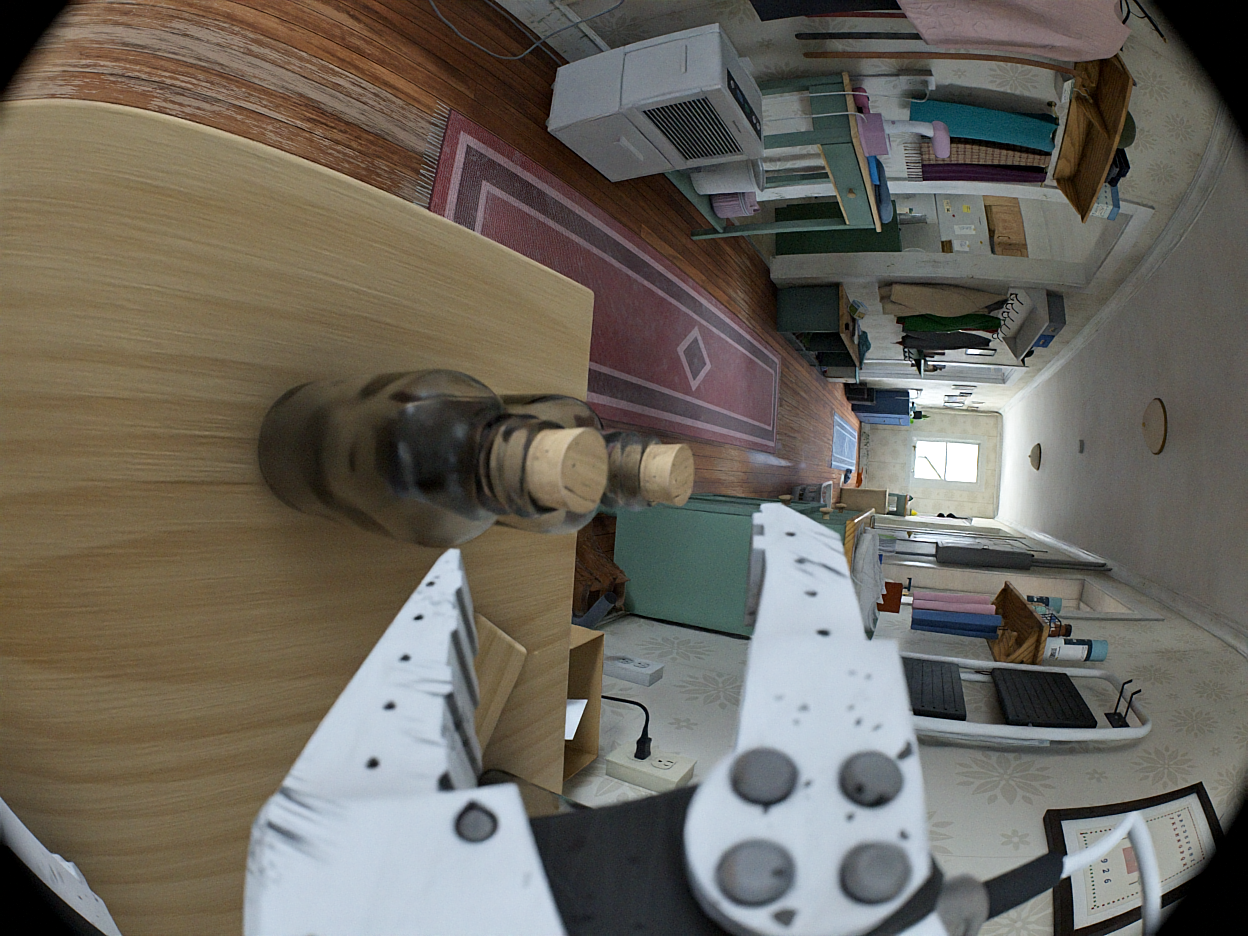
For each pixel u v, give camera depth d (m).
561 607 0.272
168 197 0.099
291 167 0.131
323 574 0.158
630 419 1.862
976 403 6.882
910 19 0.753
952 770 0.677
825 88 1.321
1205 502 1.210
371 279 0.165
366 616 0.173
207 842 0.108
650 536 1.578
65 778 0.067
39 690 0.068
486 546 0.224
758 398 3.137
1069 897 0.265
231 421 0.129
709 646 1.375
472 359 0.210
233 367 0.127
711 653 1.319
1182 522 1.446
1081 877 0.295
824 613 0.076
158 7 0.371
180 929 0.081
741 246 2.805
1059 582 2.259
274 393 0.140
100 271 0.086
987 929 0.301
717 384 2.546
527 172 1.312
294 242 0.138
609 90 1.193
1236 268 0.691
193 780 0.110
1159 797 0.333
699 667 1.216
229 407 0.128
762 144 1.309
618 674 1.121
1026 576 2.376
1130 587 1.889
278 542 0.144
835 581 0.084
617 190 1.704
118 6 0.265
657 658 1.267
